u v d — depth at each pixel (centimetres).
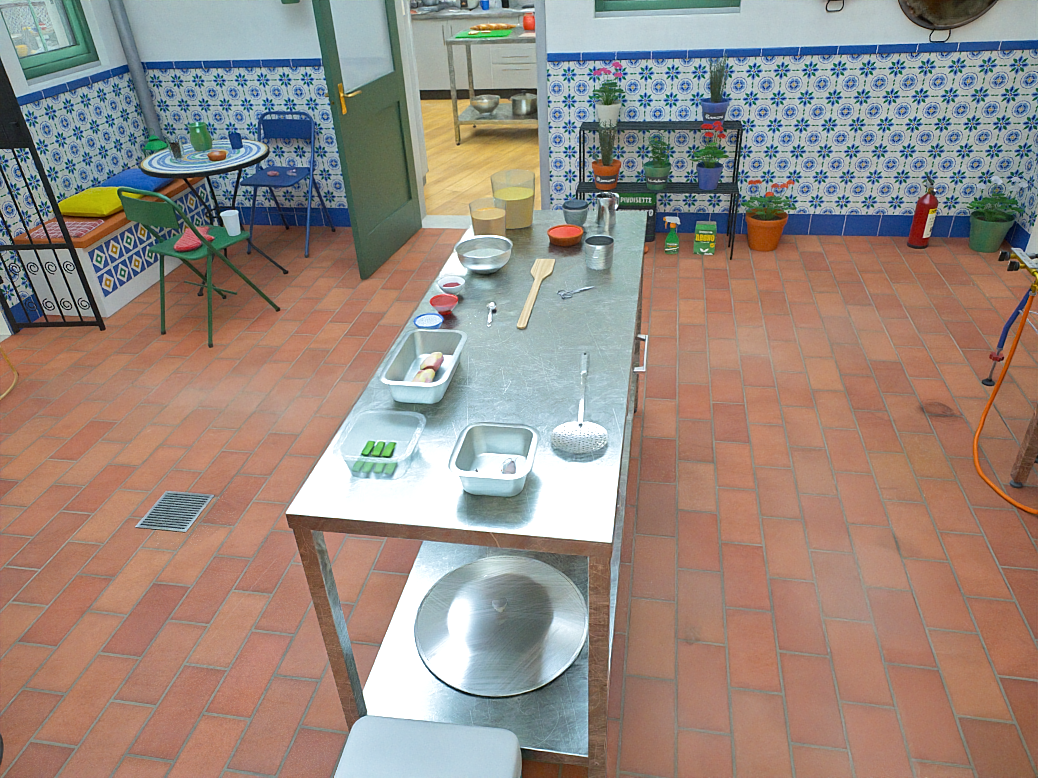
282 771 191.0
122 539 266.4
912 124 427.0
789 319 379.0
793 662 210.5
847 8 403.7
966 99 415.8
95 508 281.4
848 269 425.1
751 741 191.5
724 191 427.0
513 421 165.5
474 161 644.4
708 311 390.6
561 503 142.0
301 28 459.1
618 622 225.0
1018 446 285.6
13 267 404.7
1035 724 192.0
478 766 153.9
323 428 318.1
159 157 421.6
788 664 210.0
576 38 434.8
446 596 206.8
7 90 335.1
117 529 271.0
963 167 434.3
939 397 315.2
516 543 137.0
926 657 209.9
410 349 188.0
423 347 191.3
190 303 429.9
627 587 236.3
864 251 444.9
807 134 439.4
